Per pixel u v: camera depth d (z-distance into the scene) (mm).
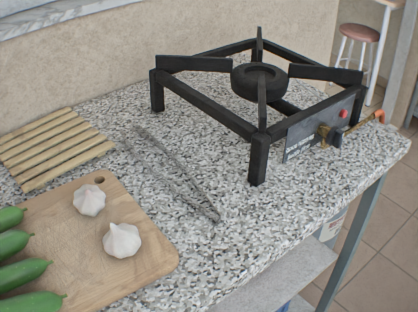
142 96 824
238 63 959
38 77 718
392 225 1695
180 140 704
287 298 871
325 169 650
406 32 1971
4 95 685
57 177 619
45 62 712
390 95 2238
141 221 531
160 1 813
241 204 584
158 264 476
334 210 592
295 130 599
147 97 821
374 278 1469
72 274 457
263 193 603
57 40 706
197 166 649
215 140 706
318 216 566
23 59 677
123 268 469
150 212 567
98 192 531
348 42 2847
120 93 834
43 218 527
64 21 694
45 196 561
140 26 815
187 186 612
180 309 445
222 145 695
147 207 574
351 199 624
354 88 690
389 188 1893
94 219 531
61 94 774
